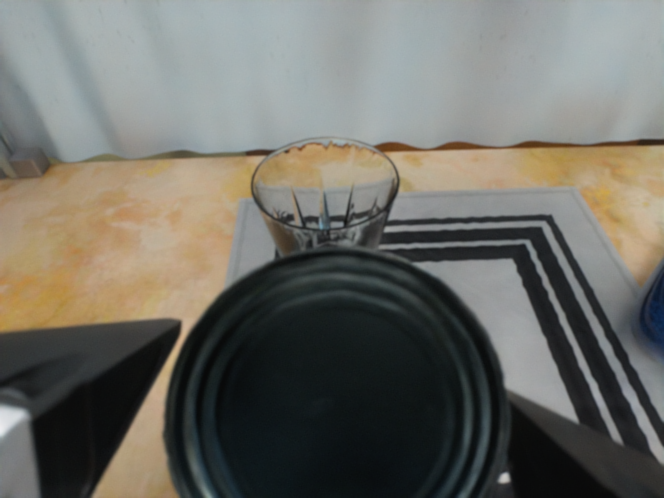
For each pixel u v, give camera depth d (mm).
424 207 458
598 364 329
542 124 519
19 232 454
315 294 107
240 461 105
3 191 504
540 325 355
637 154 511
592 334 347
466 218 444
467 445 107
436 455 107
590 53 450
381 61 462
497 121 506
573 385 319
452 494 106
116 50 445
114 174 518
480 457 107
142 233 446
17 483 57
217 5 416
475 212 450
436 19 424
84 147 533
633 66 456
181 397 104
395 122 524
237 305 105
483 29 440
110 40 436
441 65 455
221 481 104
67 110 496
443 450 107
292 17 428
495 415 108
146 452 297
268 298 106
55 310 383
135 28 436
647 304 317
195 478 103
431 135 518
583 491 80
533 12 417
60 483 69
